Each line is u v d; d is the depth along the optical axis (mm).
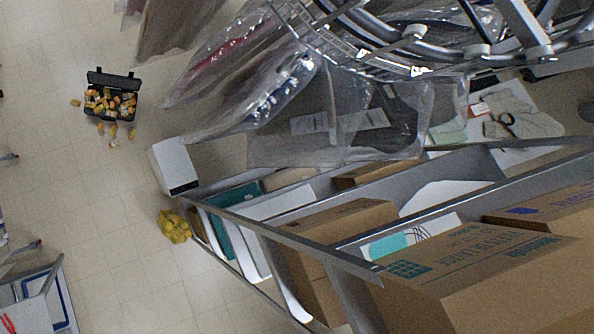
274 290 2357
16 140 2614
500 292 600
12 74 2740
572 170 843
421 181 1207
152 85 2711
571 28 683
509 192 832
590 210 707
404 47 670
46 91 2705
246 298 2346
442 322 607
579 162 848
